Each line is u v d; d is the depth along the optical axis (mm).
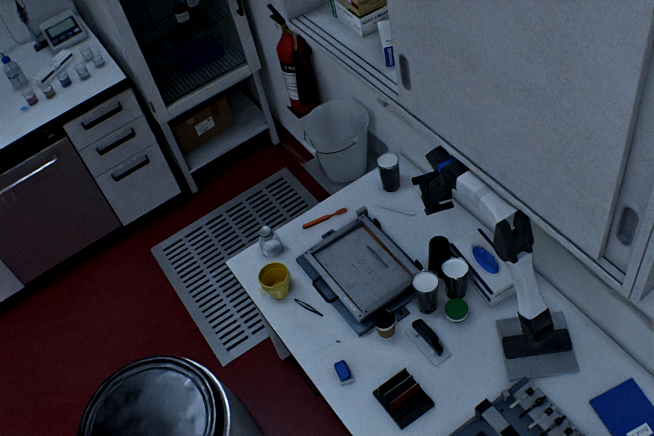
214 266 3289
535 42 996
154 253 3417
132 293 3279
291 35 2677
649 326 1689
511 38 1042
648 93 874
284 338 2088
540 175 1184
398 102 1536
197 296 3190
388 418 1859
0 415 2955
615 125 939
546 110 1066
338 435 2629
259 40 3248
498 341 1947
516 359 1889
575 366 1840
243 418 1871
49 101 2905
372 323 2042
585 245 1174
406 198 2362
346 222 2341
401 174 2439
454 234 2224
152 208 3476
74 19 3195
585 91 957
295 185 3539
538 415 1740
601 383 1802
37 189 3006
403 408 1849
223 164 3751
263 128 3631
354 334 2052
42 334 3215
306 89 2751
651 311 1090
